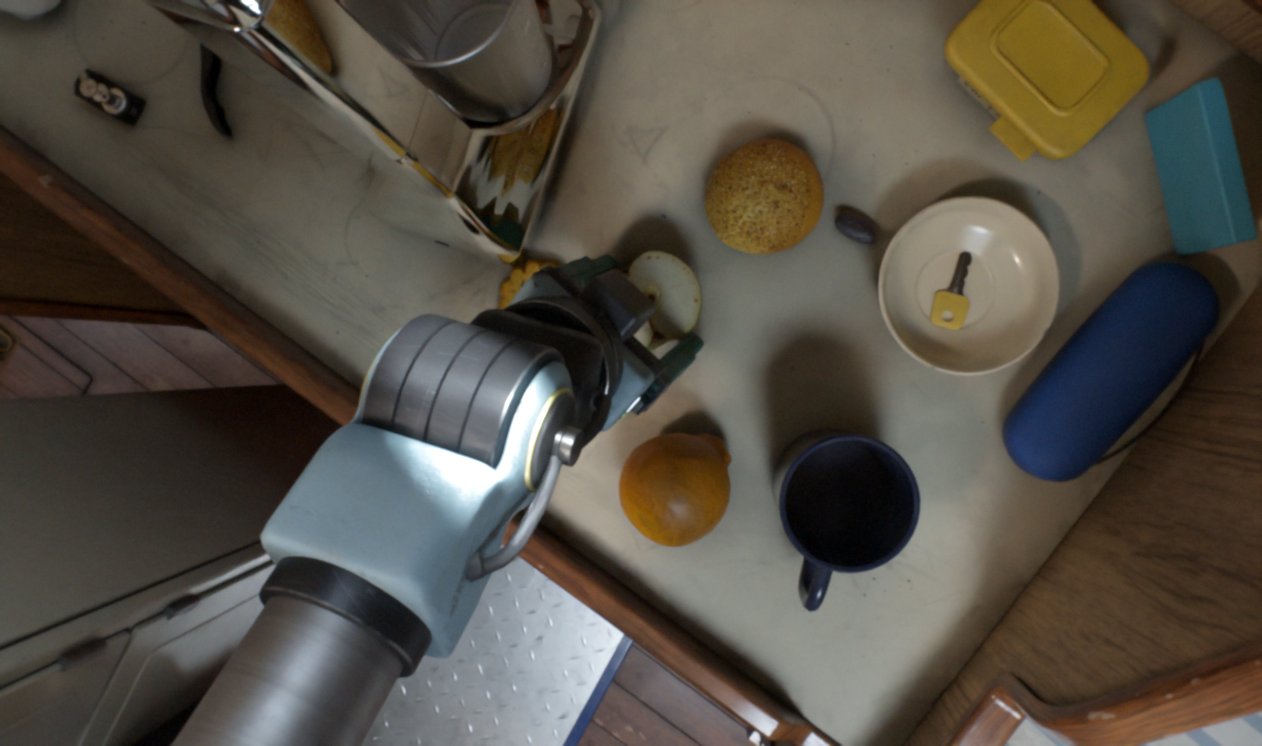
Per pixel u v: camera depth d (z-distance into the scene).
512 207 0.585
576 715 1.348
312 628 0.299
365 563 0.304
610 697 1.508
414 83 0.427
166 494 0.730
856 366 0.616
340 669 0.297
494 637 1.352
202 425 0.923
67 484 0.662
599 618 1.341
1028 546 0.613
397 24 0.526
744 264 0.618
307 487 0.323
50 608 0.515
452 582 0.324
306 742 0.285
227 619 0.708
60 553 0.572
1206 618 0.435
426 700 1.361
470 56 0.450
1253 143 0.595
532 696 1.351
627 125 0.620
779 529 0.623
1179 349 0.564
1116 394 0.567
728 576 0.626
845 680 0.624
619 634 1.340
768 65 0.613
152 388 1.540
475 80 0.495
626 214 0.622
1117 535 0.554
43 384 1.552
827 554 0.559
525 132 0.573
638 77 0.619
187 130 0.640
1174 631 0.450
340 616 0.303
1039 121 0.560
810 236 0.615
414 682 1.362
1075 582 0.562
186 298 0.608
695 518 0.561
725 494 0.575
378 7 0.498
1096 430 0.569
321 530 0.312
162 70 0.639
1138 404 0.567
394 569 0.303
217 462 0.850
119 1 0.639
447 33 0.591
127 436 0.800
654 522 0.565
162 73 0.639
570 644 1.345
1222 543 0.461
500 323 0.428
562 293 0.481
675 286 0.587
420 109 0.444
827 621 0.623
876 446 0.539
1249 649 0.390
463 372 0.349
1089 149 0.602
